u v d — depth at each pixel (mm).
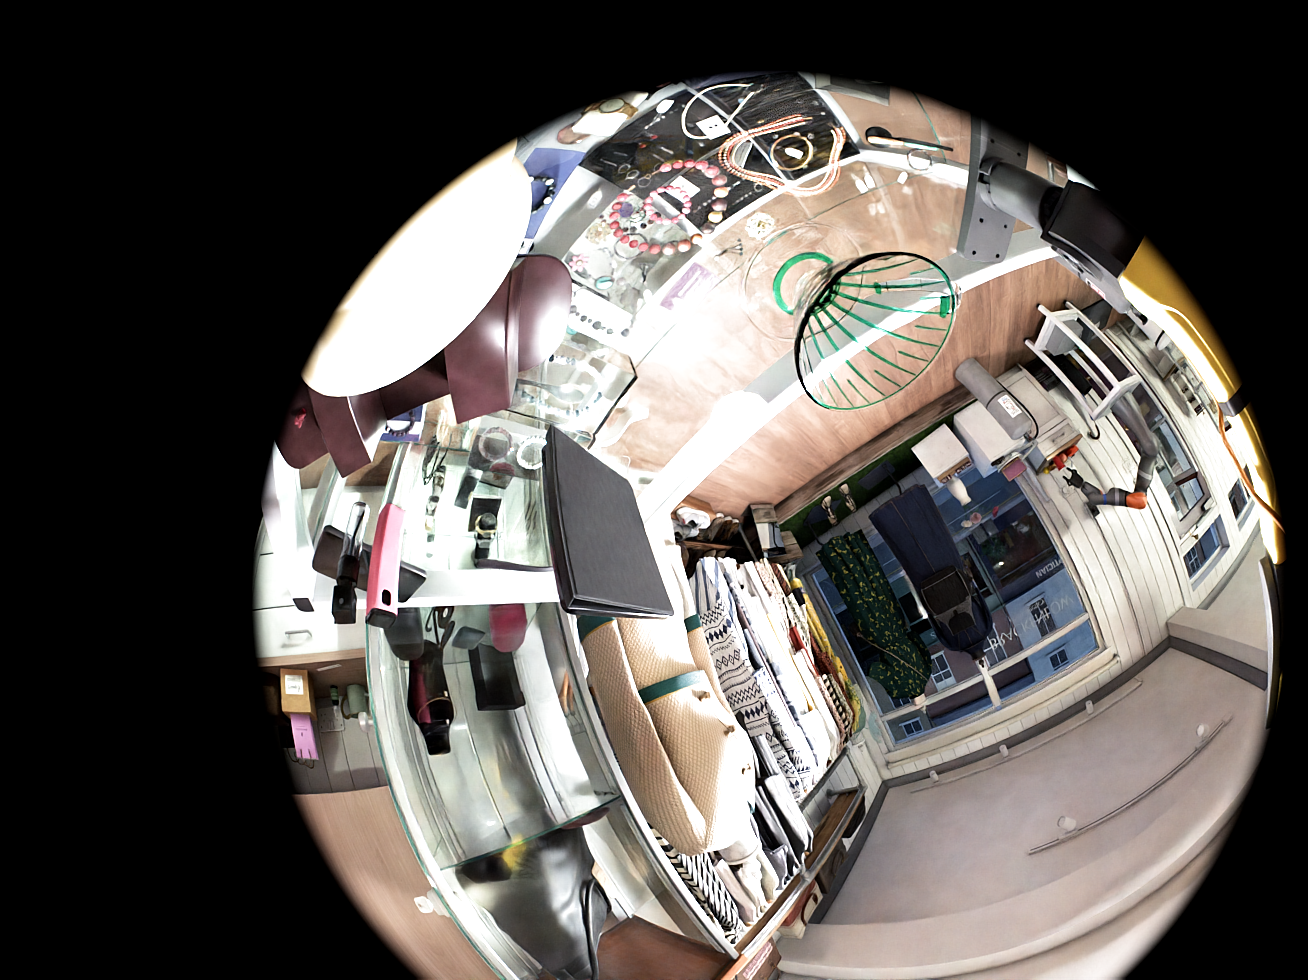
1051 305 896
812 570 3172
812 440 1787
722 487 1856
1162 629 1202
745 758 631
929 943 672
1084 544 1703
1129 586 1445
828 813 1836
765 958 770
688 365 973
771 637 1572
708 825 489
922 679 2100
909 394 1655
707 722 613
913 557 2034
